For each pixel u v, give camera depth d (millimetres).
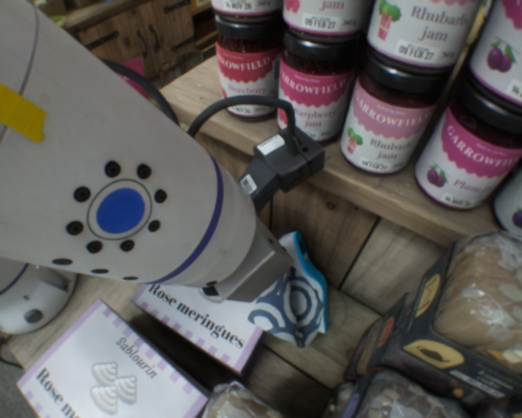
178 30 2004
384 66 203
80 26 1465
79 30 1472
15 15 75
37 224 95
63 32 98
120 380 321
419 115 219
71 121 91
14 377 952
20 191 85
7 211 85
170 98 365
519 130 176
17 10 76
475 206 245
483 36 169
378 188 272
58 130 88
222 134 344
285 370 426
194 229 153
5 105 73
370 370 315
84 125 96
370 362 317
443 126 221
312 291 426
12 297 418
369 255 389
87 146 97
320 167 232
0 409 872
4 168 78
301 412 392
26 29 78
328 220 386
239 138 331
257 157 230
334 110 271
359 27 214
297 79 250
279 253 238
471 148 202
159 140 129
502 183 276
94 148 100
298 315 429
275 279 269
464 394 245
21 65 76
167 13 1851
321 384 421
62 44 92
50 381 316
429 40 171
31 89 79
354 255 407
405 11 166
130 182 115
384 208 276
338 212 363
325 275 498
